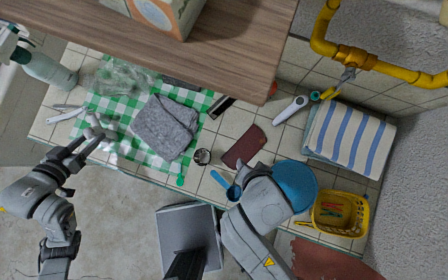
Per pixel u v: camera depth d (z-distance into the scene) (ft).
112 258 4.872
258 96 0.543
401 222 1.847
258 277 1.030
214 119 2.245
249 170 1.304
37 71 1.878
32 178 1.420
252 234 0.958
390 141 2.005
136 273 4.839
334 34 1.488
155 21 0.512
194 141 2.244
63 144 2.241
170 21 0.479
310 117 2.192
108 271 4.843
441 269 1.434
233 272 4.845
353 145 2.028
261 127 2.263
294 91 2.304
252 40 0.557
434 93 1.672
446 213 1.518
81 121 2.264
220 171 2.215
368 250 2.105
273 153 2.235
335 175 2.212
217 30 0.560
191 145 2.239
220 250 4.138
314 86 2.218
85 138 1.949
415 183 1.838
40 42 2.434
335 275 2.460
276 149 2.239
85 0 0.568
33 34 2.336
